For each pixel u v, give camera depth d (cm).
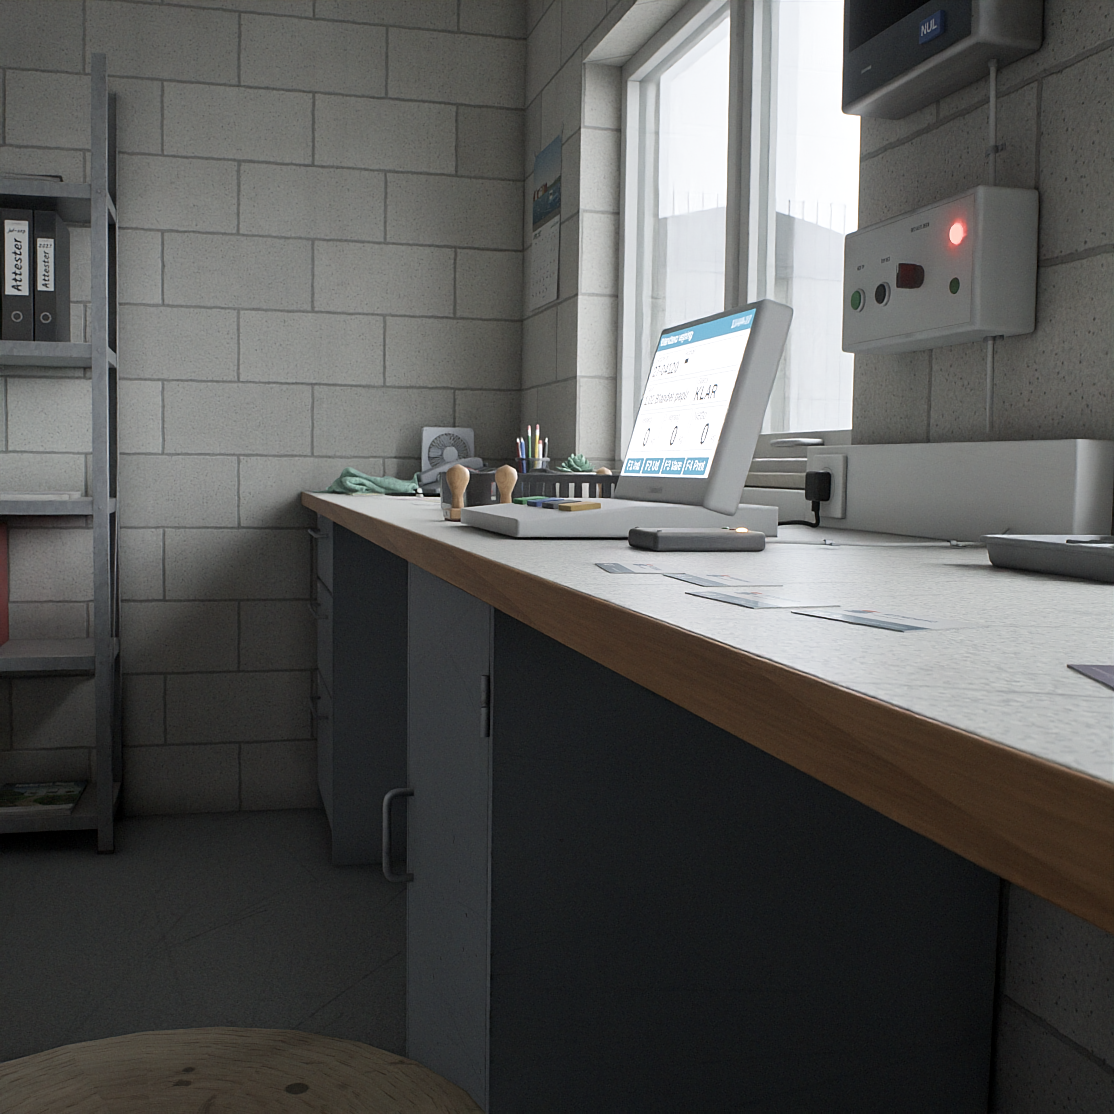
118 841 320.9
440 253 354.3
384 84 346.7
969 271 130.3
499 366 361.0
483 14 352.2
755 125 231.3
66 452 332.8
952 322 133.5
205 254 338.1
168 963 242.9
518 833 121.9
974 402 143.2
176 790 346.8
